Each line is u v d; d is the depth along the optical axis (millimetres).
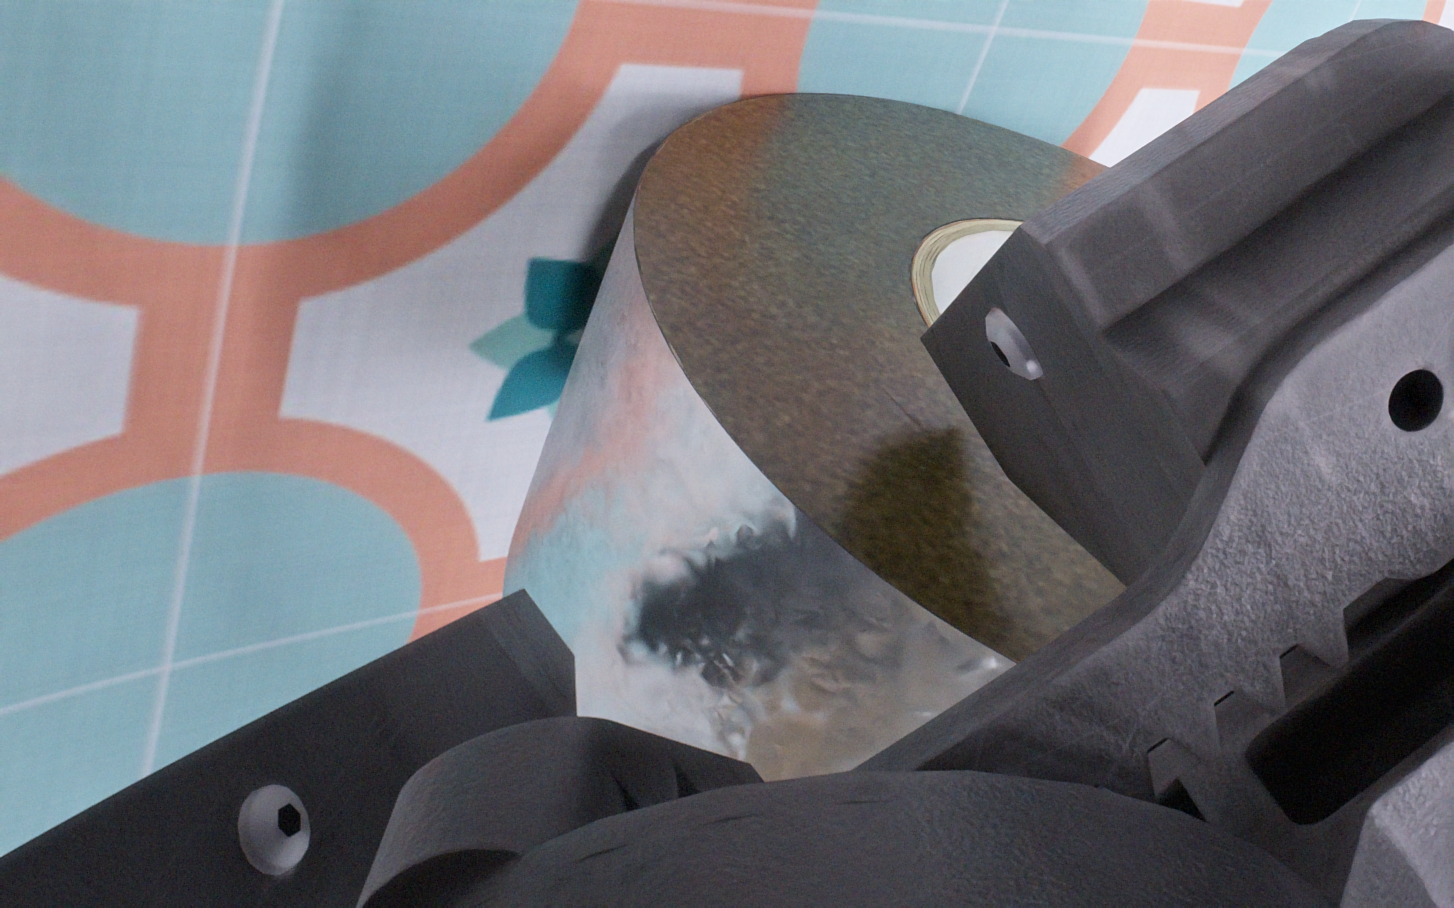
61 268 143
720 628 123
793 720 119
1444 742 55
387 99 166
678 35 195
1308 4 319
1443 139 71
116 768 181
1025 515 134
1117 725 57
